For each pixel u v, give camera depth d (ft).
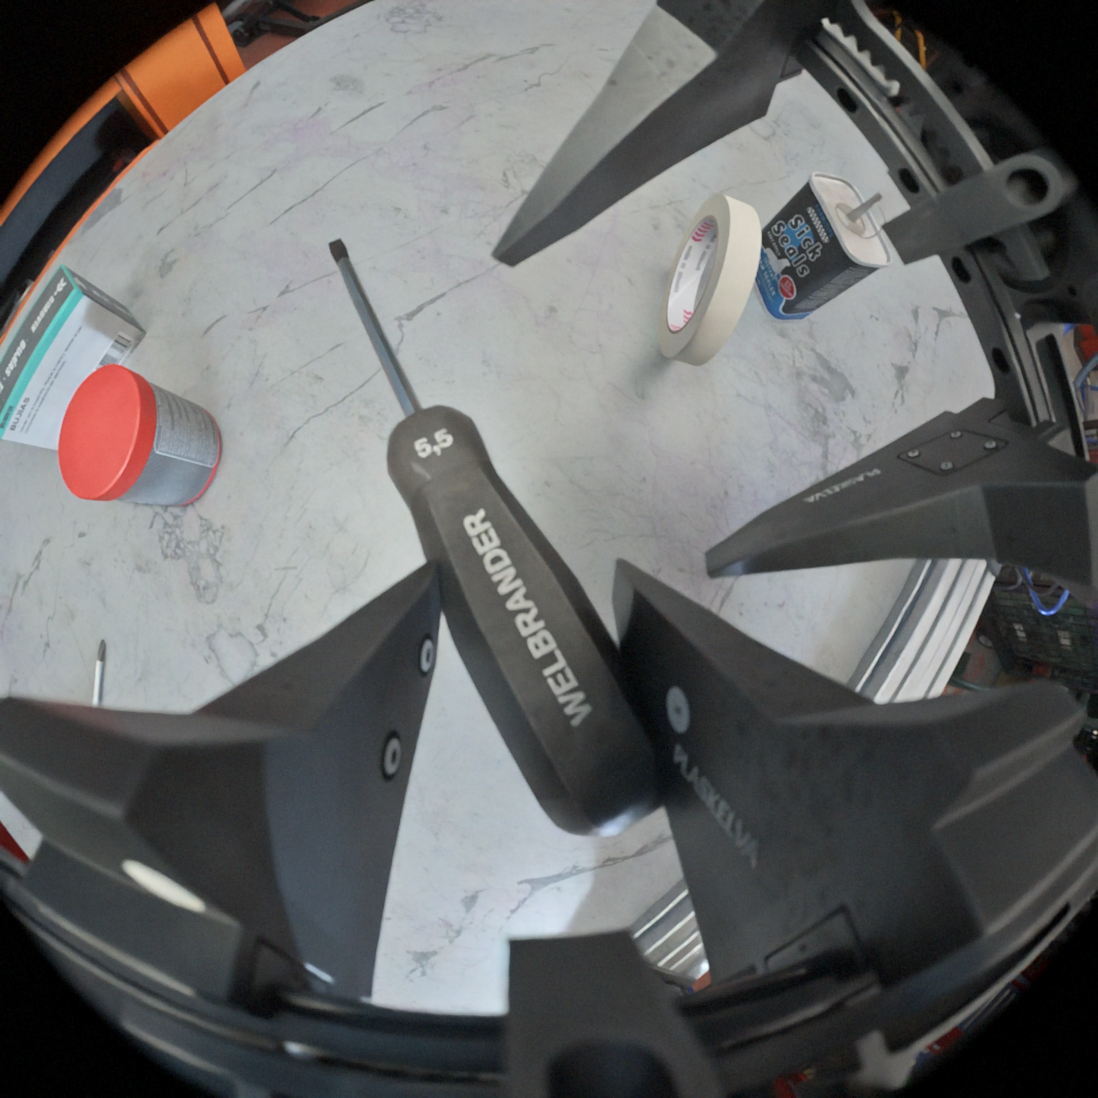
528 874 0.977
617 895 1.009
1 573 0.745
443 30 0.869
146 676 0.844
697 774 0.204
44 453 0.771
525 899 0.979
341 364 0.896
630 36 0.951
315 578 0.903
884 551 0.234
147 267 0.800
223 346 0.853
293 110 0.828
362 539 0.914
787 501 0.310
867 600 1.075
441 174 0.904
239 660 0.882
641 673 0.270
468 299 0.926
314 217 0.867
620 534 0.981
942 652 0.975
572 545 0.969
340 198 0.873
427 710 0.939
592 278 0.959
